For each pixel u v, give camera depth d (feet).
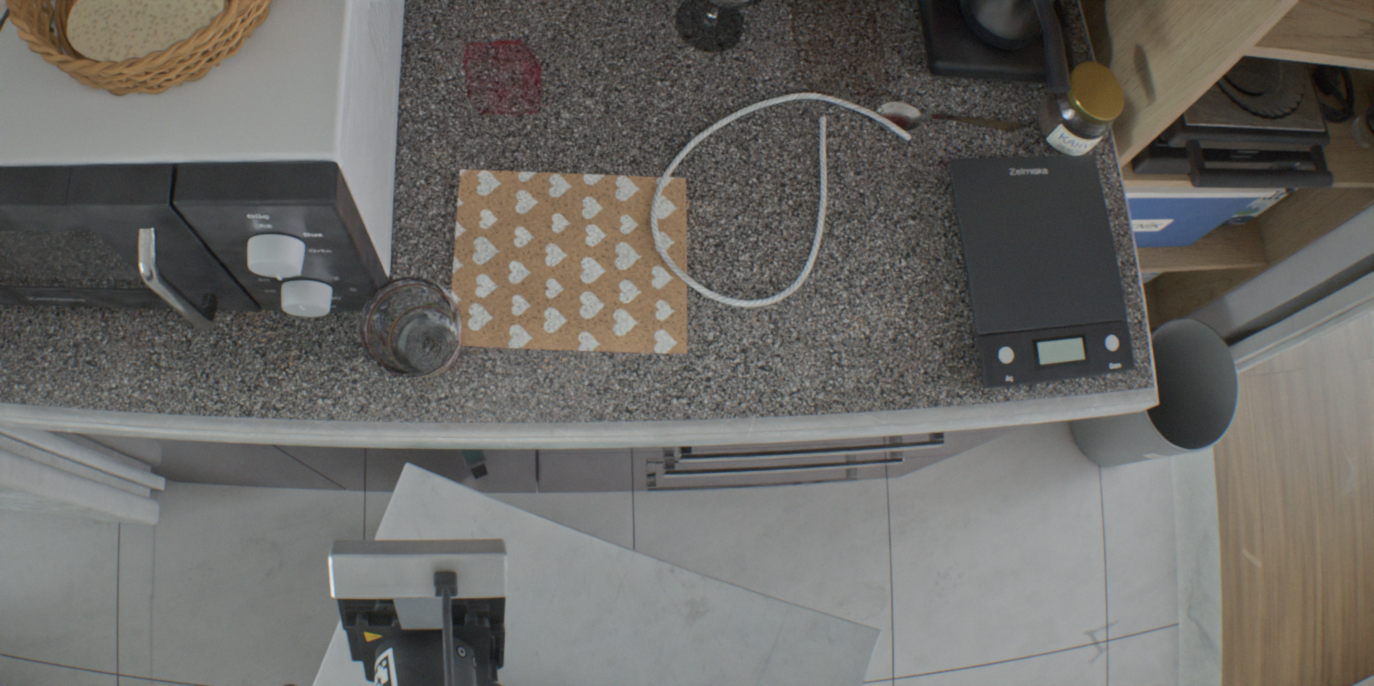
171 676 5.194
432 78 3.232
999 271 2.928
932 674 5.218
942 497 5.604
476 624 1.782
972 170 3.047
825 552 5.503
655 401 2.874
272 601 5.383
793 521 5.571
